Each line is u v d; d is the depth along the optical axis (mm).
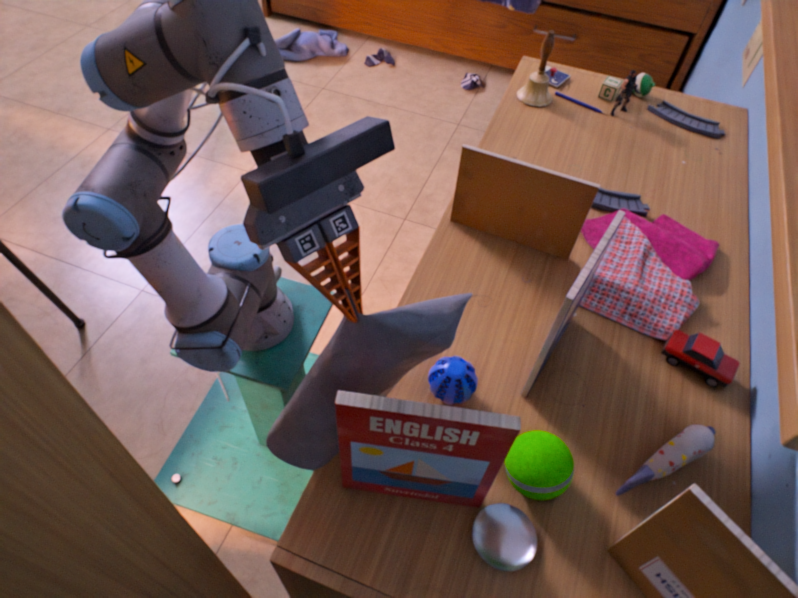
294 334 991
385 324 539
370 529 692
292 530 687
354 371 584
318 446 666
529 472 673
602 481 744
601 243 688
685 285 932
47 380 270
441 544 685
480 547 682
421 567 668
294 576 682
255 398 1150
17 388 254
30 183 1915
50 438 284
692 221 1073
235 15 413
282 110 397
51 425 282
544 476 669
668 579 605
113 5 2728
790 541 633
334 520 697
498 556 679
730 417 813
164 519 433
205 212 1868
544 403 813
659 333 894
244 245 842
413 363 594
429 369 839
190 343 753
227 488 1292
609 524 710
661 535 581
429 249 993
